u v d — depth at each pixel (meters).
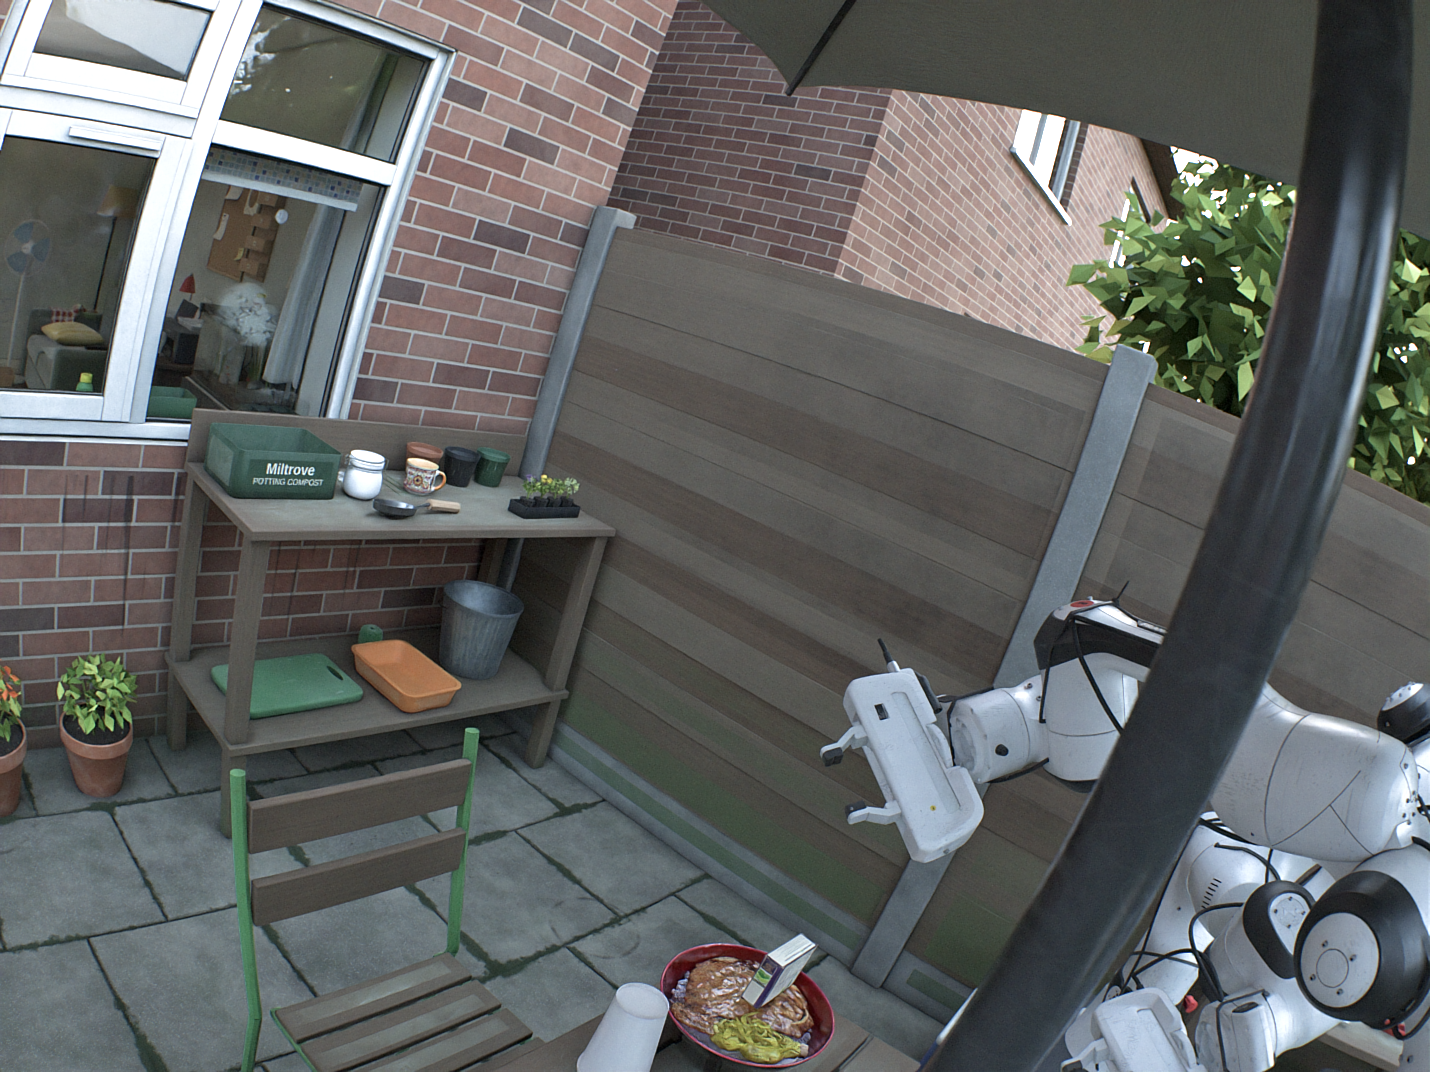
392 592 2.756
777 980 0.906
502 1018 1.209
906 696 0.868
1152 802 0.223
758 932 2.348
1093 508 1.885
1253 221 2.106
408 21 1.954
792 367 2.373
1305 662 1.587
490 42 2.180
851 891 2.276
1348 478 1.523
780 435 2.400
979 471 2.071
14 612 1.708
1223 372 2.044
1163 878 0.232
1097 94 0.905
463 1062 1.089
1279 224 1.966
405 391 2.502
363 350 2.330
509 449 2.870
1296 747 0.508
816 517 2.342
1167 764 0.221
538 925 2.100
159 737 2.196
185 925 1.589
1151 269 2.232
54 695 1.869
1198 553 0.230
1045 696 0.781
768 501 2.429
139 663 2.078
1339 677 1.533
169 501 2.009
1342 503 1.533
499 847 2.374
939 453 2.132
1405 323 1.794
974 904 2.065
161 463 1.952
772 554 2.423
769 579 2.429
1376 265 0.181
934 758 0.820
